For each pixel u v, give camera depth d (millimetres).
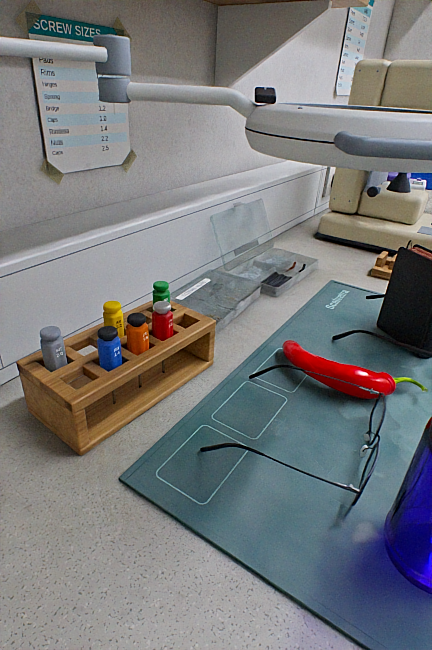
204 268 733
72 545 301
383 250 876
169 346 421
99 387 360
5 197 489
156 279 625
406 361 525
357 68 805
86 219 551
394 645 253
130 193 658
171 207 626
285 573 288
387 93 793
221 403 439
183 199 673
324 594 277
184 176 760
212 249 735
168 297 475
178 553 299
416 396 465
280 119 265
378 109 350
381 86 797
